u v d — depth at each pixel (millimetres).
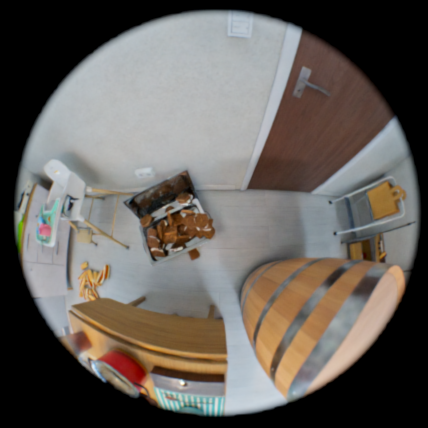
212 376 212
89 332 233
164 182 911
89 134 462
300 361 137
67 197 629
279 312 329
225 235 1114
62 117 260
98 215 1171
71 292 837
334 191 1145
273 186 1169
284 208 1187
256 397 457
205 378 201
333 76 197
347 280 218
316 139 566
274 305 378
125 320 389
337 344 100
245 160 836
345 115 345
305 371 103
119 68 206
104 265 960
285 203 1203
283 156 763
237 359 731
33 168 423
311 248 1060
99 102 313
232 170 955
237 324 868
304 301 281
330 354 94
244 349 772
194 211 1058
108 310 416
